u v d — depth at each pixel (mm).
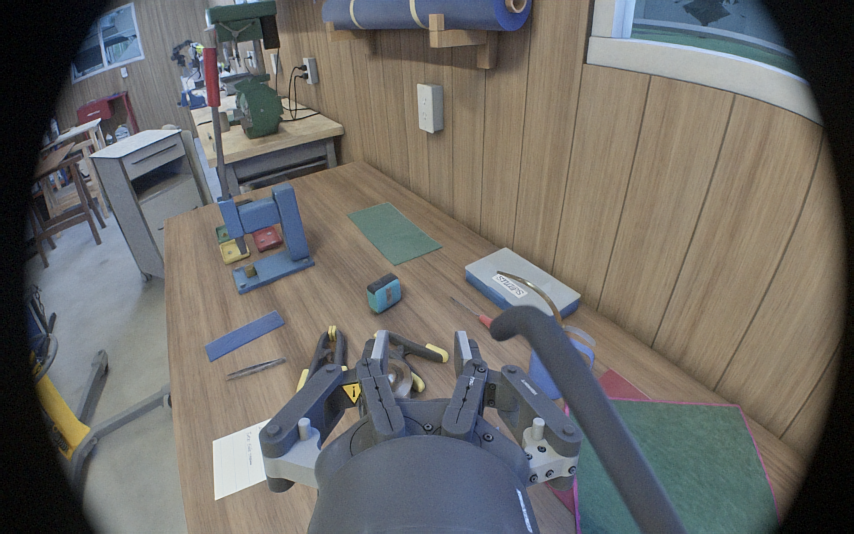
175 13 4658
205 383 679
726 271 558
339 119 1787
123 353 1861
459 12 703
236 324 811
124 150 1875
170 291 920
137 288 2348
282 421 147
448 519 81
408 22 870
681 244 613
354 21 1080
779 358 516
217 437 587
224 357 732
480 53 826
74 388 1650
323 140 1797
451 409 147
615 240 727
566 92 708
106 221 3274
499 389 188
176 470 1347
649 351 704
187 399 648
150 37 4597
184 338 778
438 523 79
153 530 1151
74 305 2216
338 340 728
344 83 1597
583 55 649
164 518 1192
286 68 2303
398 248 1040
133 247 2229
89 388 1534
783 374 515
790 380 506
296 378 687
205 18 4930
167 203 2124
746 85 454
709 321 608
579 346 582
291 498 510
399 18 883
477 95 925
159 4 4469
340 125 1771
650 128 593
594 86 653
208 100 719
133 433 1470
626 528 453
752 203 494
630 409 599
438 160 1173
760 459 501
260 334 782
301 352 739
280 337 775
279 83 2575
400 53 1151
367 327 790
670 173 590
